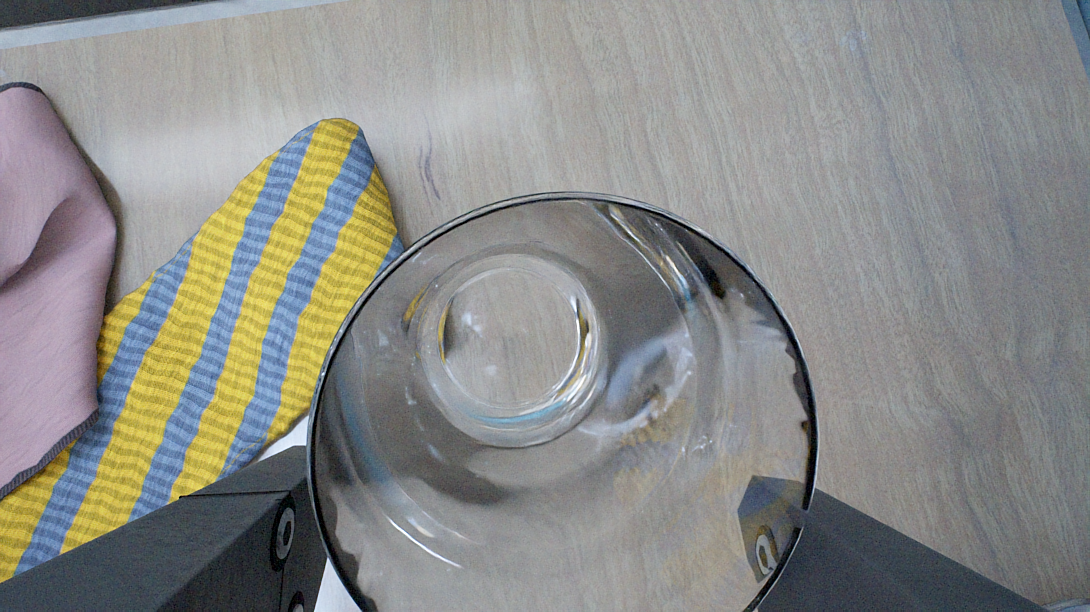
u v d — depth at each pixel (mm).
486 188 312
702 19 333
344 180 285
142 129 310
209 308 290
